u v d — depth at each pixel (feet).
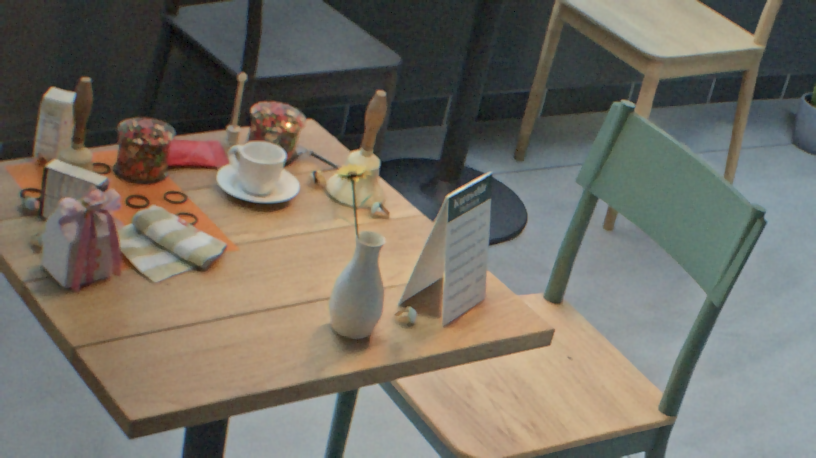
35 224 6.805
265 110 7.654
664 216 8.661
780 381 12.349
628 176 8.821
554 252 13.050
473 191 6.896
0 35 11.146
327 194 7.661
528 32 14.368
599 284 12.820
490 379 8.491
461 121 12.762
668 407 8.621
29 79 11.521
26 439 9.510
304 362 6.507
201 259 6.810
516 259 12.802
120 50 11.897
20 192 6.959
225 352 6.418
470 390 8.364
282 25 11.491
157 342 6.350
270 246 7.150
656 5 13.745
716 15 13.920
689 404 11.761
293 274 7.013
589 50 14.943
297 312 6.784
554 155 14.489
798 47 16.675
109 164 7.375
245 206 7.379
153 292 6.622
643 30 13.174
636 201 8.790
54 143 7.132
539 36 14.474
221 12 11.428
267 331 6.614
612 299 12.684
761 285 13.508
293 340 6.611
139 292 6.595
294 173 7.747
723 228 8.342
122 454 9.654
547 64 13.748
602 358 8.933
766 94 16.798
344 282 6.609
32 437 9.541
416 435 10.610
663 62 12.854
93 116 12.076
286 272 7.011
